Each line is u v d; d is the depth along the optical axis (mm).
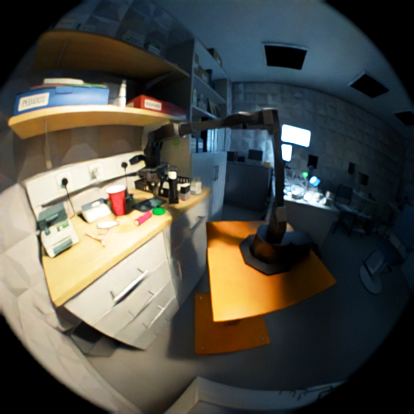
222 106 1307
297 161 2062
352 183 1525
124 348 404
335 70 550
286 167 1836
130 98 591
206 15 403
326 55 410
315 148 1804
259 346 487
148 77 543
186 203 605
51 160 311
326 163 1765
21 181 177
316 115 1558
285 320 638
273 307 228
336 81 750
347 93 818
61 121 220
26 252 182
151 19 302
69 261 215
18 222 160
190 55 566
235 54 1098
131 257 350
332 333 318
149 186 438
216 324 697
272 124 245
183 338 587
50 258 189
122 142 652
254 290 286
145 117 508
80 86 180
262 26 440
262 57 1032
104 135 543
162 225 452
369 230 1246
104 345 295
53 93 113
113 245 316
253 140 2353
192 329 662
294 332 509
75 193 459
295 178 2073
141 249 388
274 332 567
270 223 406
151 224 435
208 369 359
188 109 741
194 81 758
